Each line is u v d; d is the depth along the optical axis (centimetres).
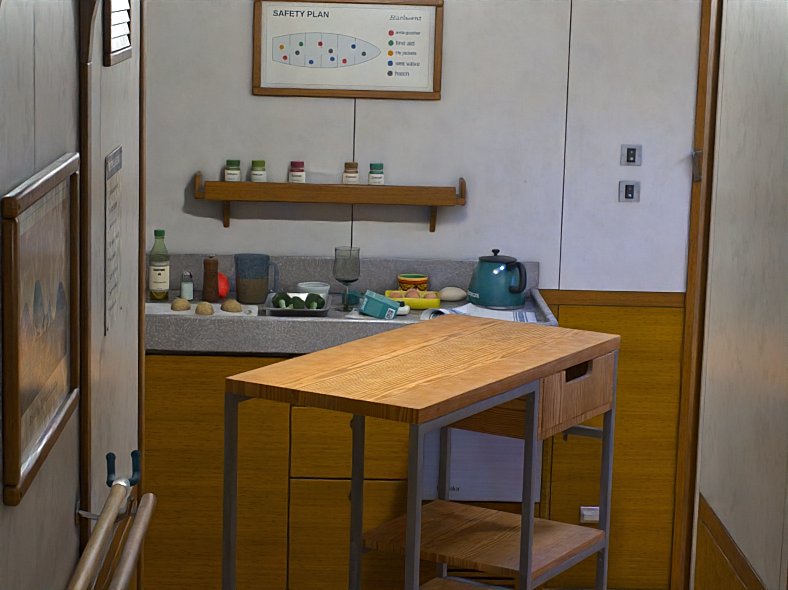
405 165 568.5
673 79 566.7
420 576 530.4
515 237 573.4
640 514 589.7
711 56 346.6
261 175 559.9
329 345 516.6
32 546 228.4
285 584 529.5
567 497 588.0
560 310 577.7
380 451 523.8
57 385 240.9
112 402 310.3
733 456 325.0
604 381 479.0
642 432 585.2
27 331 215.9
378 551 528.7
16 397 204.4
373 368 436.0
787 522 286.1
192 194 568.0
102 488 299.1
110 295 301.5
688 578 361.4
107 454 286.2
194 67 561.5
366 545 477.7
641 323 579.2
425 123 566.6
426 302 549.1
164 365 517.6
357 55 561.6
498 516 501.0
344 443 523.1
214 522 525.7
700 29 564.0
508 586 533.1
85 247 264.9
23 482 209.3
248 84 562.9
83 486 270.8
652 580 593.5
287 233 570.9
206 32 559.8
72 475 263.2
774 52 301.4
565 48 564.1
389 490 525.8
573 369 484.9
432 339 472.5
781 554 289.7
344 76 562.6
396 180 569.2
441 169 569.1
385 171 568.6
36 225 220.8
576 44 564.0
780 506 290.7
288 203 569.4
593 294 577.2
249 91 563.2
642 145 569.8
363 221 571.0
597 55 564.7
